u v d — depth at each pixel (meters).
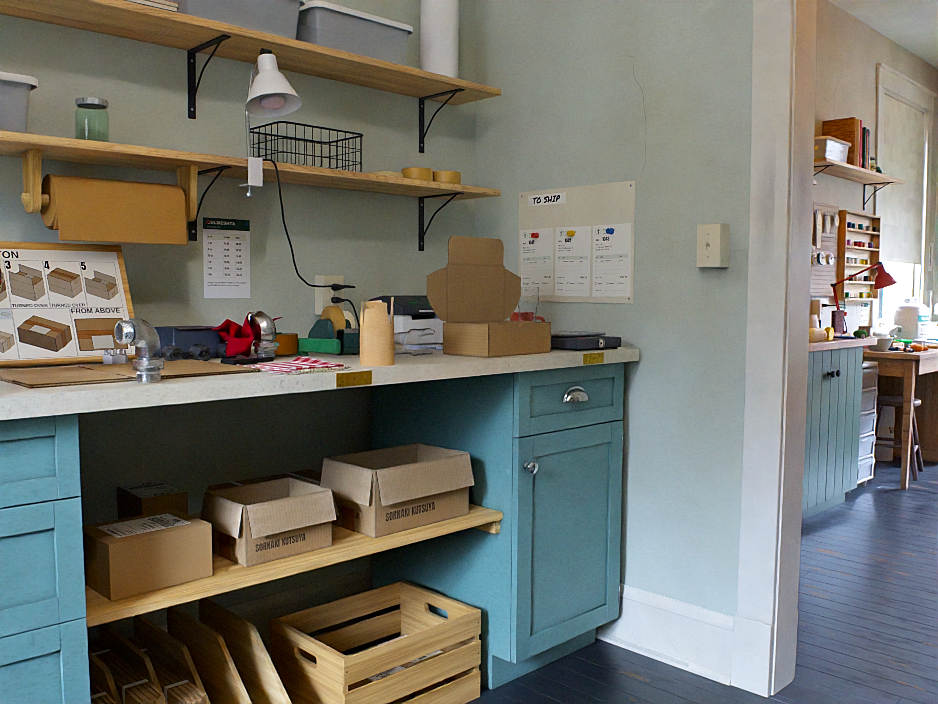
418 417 2.421
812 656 2.458
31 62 1.910
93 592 1.578
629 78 2.453
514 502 2.167
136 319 1.454
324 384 1.680
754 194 2.174
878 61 5.446
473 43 2.887
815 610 2.819
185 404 2.230
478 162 2.914
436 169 2.802
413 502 2.029
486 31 2.856
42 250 1.841
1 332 1.721
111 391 1.383
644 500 2.488
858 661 2.419
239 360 1.817
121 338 1.450
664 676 2.337
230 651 2.004
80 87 1.991
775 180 2.131
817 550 3.483
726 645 2.294
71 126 1.983
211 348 2.005
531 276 2.759
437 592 2.399
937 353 4.654
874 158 5.063
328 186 2.479
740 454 2.258
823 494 3.957
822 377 3.868
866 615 2.769
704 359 2.323
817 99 4.815
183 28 1.984
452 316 2.191
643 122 2.426
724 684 2.286
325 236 2.511
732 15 2.208
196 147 2.209
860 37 5.219
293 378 1.629
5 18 1.864
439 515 2.093
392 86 2.572
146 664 1.742
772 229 2.143
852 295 5.305
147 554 1.579
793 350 2.171
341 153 2.533
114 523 1.664
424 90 2.623
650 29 2.392
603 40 2.512
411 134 2.719
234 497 1.893
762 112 2.145
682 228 2.353
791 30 2.083
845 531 3.759
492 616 2.243
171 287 2.185
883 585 3.055
